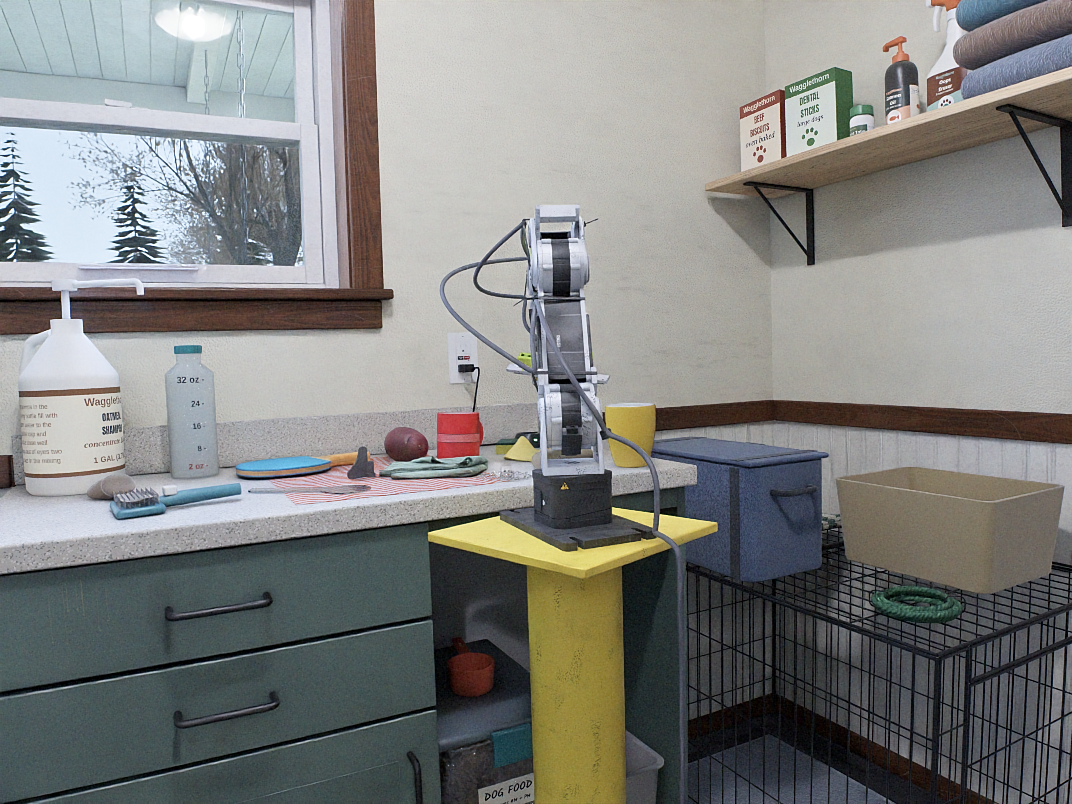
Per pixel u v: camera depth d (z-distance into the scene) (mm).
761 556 1385
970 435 1587
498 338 1719
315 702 1009
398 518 1045
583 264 1027
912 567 1373
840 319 1895
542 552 852
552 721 933
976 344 1575
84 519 966
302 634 998
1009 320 1507
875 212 1781
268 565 975
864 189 1805
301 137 1603
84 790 883
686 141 1947
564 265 1025
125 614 897
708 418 1999
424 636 1079
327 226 1628
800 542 1432
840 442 1917
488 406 1692
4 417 1281
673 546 852
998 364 1534
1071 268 1392
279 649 985
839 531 1764
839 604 1944
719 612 2060
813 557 1450
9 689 841
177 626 925
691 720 2020
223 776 956
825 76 1706
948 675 1668
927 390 1686
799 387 2031
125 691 899
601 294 1843
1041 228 1437
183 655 930
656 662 1388
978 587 1260
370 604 1041
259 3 1583
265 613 975
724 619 2070
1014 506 1255
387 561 1050
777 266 2077
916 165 1674
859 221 1824
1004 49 1257
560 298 1032
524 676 1402
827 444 1955
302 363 1519
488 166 1691
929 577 1343
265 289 1442
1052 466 1445
